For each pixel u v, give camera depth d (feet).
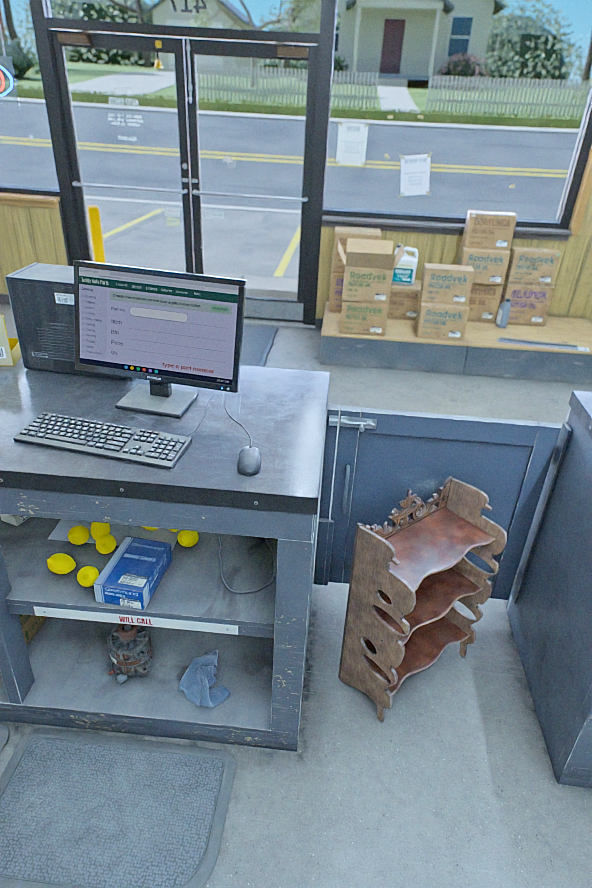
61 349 6.174
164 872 5.332
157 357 5.648
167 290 5.454
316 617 7.917
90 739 6.329
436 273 14.043
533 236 15.462
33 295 5.927
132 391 5.958
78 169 15.966
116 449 5.004
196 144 15.378
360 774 6.169
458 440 6.725
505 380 14.678
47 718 6.418
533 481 6.865
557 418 13.078
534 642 7.084
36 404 5.734
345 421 6.630
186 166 15.601
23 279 5.859
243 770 6.150
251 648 7.059
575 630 6.020
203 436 5.364
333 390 13.789
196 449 5.171
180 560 6.332
